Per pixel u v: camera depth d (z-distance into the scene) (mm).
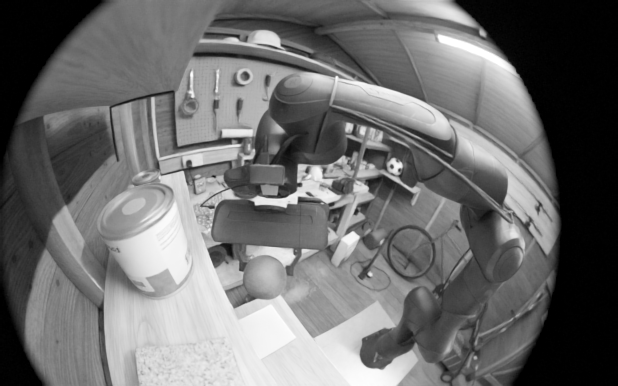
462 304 200
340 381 349
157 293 176
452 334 214
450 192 164
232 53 779
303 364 397
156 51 58
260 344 424
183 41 57
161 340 144
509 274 78
